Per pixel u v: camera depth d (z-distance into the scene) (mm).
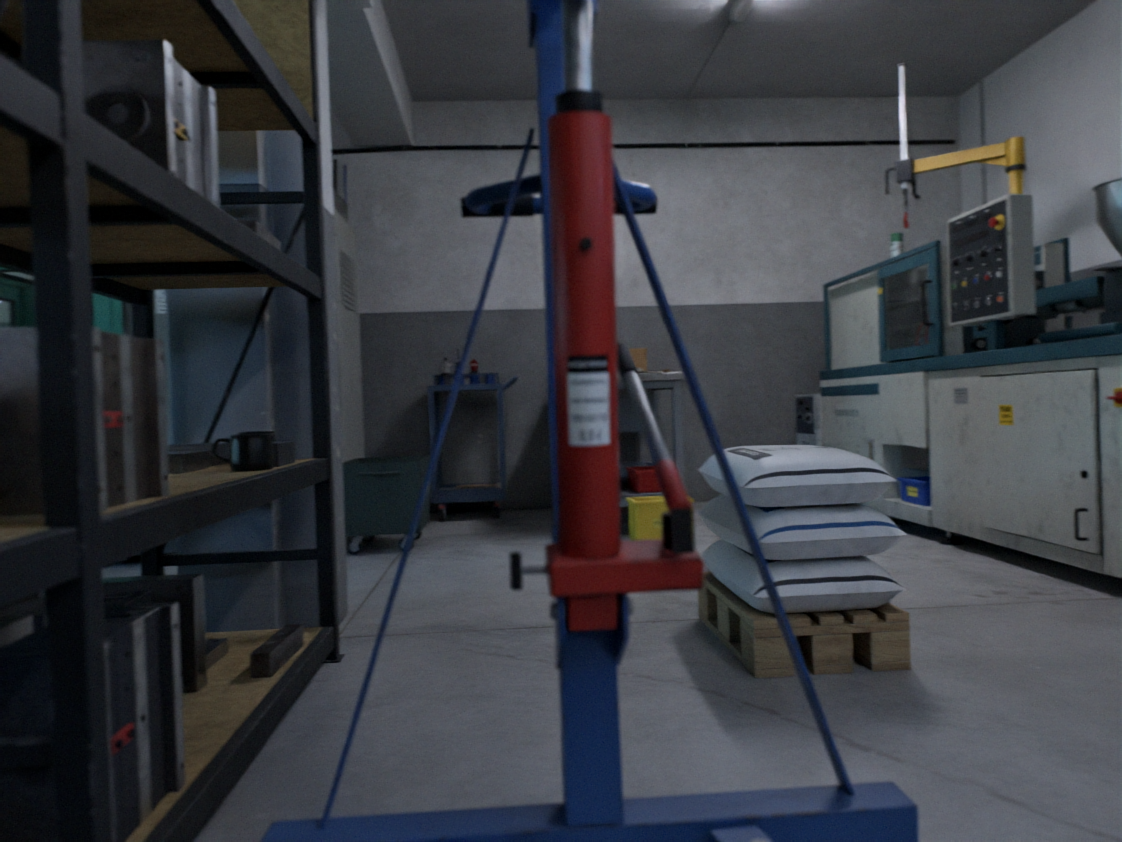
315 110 2251
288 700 1792
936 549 3617
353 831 1007
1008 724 1686
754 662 2018
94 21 1598
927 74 5305
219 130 2226
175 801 1260
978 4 4373
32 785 1038
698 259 5607
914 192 4686
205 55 1764
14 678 1043
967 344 3761
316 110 2253
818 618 2037
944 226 5719
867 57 5008
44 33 940
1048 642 2226
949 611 2578
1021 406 3097
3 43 1634
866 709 1793
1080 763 1499
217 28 1566
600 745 1005
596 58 4892
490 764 1578
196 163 1492
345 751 1021
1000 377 3223
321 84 2655
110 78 1333
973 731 1657
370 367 5469
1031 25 4645
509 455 5535
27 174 1165
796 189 5647
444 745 1675
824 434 5035
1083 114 4502
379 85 4444
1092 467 2732
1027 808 1344
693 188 5600
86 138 996
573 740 1004
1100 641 2220
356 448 4796
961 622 2449
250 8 2223
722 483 2255
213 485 1468
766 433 5650
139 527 1102
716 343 5621
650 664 2152
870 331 4534
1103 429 2696
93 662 962
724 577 2289
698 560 916
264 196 2256
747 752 1594
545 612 2735
